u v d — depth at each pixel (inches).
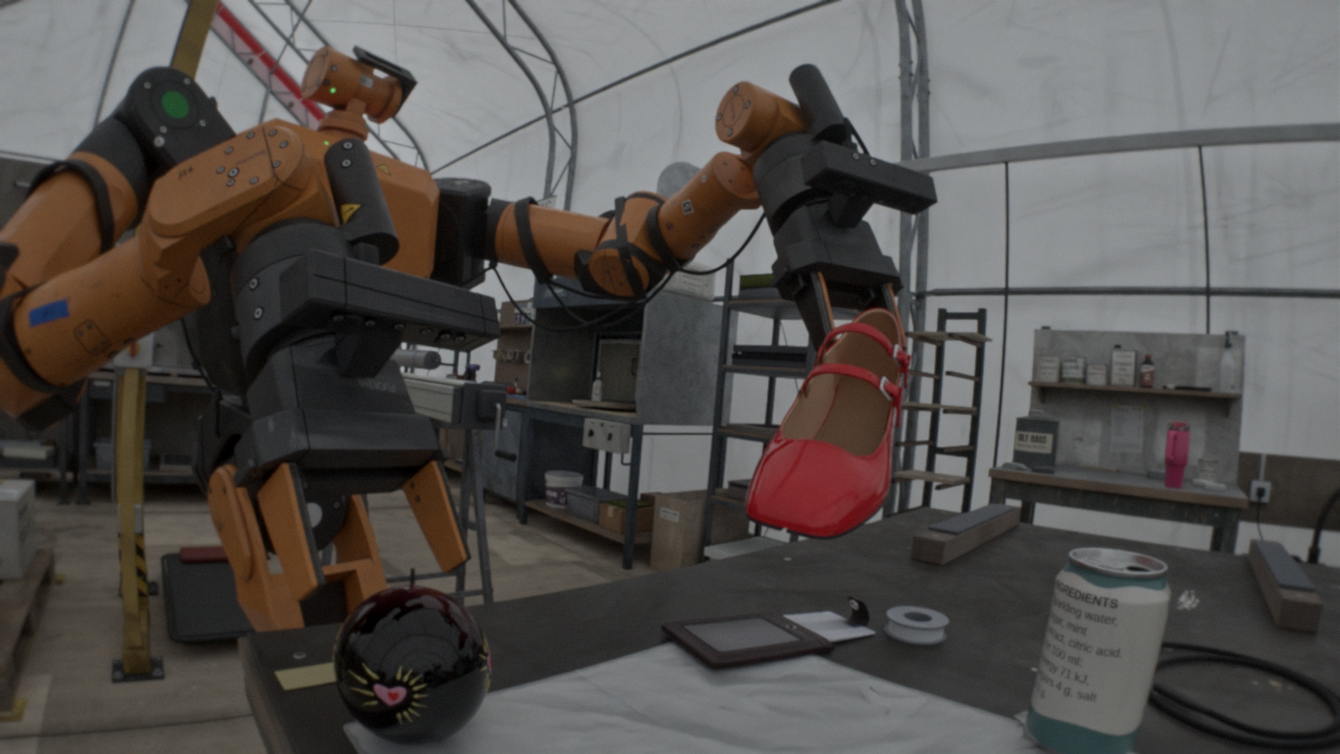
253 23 306.05
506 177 286.36
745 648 16.33
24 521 65.08
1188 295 95.06
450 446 219.73
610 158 228.89
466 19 237.85
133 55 267.02
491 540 151.37
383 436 12.13
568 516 158.65
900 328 19.73
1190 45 95.32
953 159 122.41
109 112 263.00
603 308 180.71
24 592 58.08
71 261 14.42
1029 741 11.63
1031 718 11.34
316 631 14.66
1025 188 123.05
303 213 13.45
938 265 137.70
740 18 177.66
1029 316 122.01
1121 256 108.10
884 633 18.85
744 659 15.74
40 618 61.10
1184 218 98.66
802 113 22.66
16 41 214.50
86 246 15.01
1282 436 83.76
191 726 52.19
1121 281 107.99
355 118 25.25
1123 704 9.79
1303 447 80.64
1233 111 90.15
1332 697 10.59
